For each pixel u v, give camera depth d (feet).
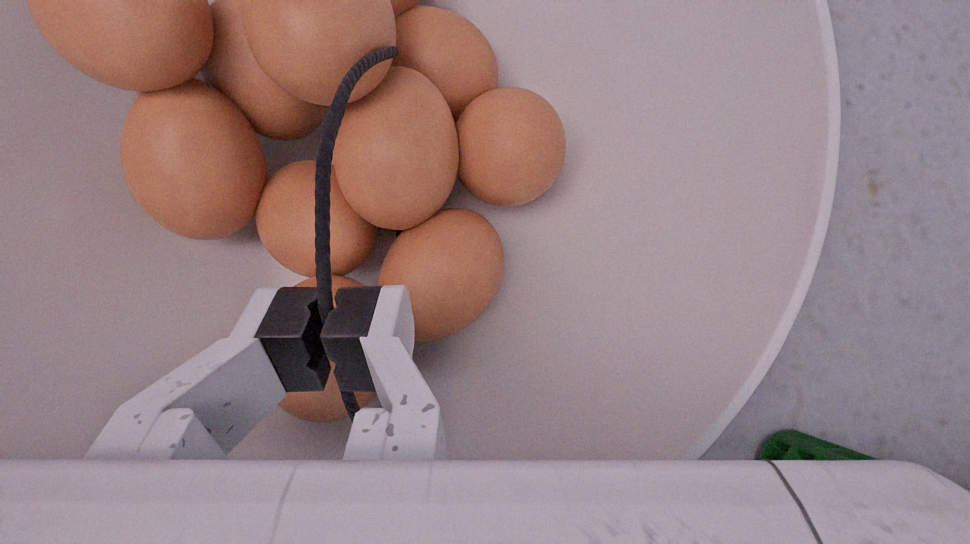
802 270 0.400
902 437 0.761
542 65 0.677
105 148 0.562
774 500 0.191
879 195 0.776
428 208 0.547
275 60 0.425
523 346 0.630
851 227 0.771
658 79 0.576
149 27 0.420
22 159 0.494
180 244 0.614
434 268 0.547
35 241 0.491
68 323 0.487
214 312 0.609
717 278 0.483
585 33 0.626
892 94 0.783
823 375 0.760
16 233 0.479
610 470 0.206
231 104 0.539
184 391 0.275
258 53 0.436
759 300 0.428
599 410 0.497
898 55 0.787
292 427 0.550
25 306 0.463
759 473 0.202
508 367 0.616
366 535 0.187
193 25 0.447
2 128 0.480
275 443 0.525
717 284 0.480
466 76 0.592
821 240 0.400
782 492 0.194
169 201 0.513
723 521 0.186
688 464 0.208
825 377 0.760
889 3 0.790
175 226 0.541
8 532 0.192
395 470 0.209
